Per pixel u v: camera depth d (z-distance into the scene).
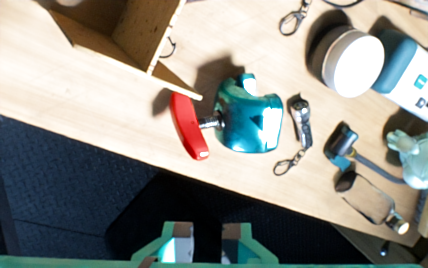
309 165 0.554
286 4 0.427
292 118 0.502
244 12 0.410
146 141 0.426
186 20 0.387
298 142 0.525
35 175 1.356
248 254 0.220
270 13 0.424
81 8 0.341
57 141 1.338
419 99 0.520
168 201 1.462
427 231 0.727
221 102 0.402
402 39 0.472
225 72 0.431
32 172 1.347
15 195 1.355
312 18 0.450
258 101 0.390
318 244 2.261
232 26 0.411
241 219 1.891
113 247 1.509
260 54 0.441
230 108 0.396
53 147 1.341
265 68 0.452
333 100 0.520
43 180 1.376
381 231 0.721
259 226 1.969
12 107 0.352
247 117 0.393
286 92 0.480
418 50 0.484
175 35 0.389
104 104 0.388
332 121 0.536
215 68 0.424
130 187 1.544
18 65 0.339
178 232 0.233
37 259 0.197
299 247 2.193
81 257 1.588
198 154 0.384
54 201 1.430
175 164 0.456
